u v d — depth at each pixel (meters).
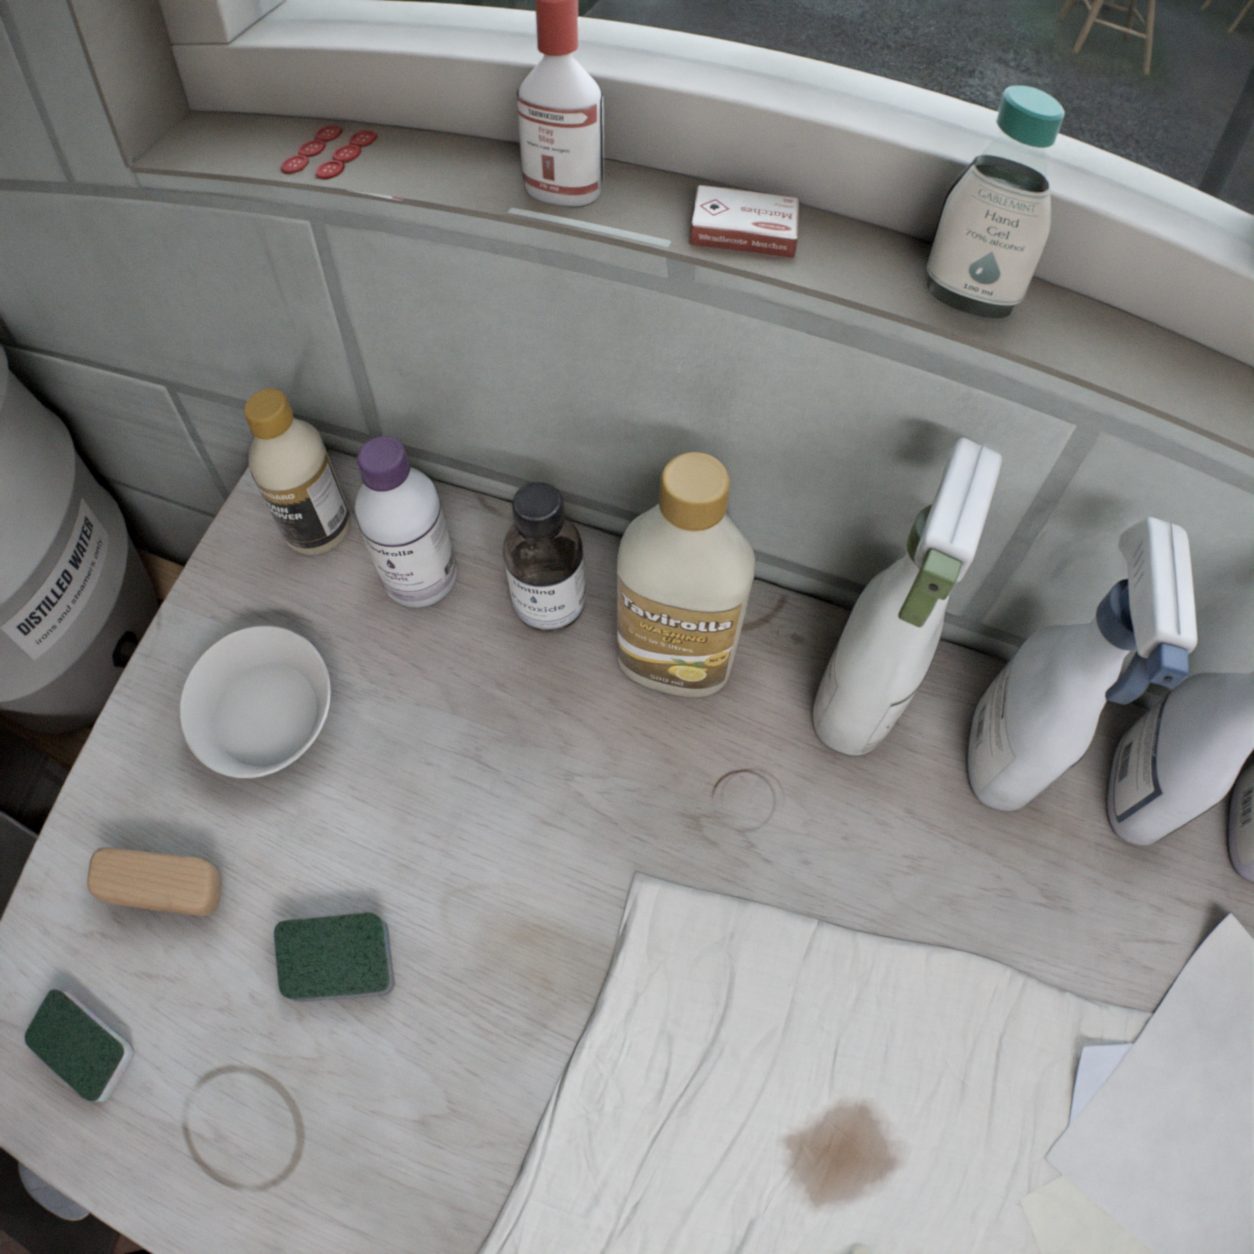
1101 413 0.438
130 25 0.447
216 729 0.613
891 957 0.551
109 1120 0.483
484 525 0.699
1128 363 0.430
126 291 0.640
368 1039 0.524
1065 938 0.555
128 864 0.536
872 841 0.589
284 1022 0.526
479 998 0.539
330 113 0.515
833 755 0.617
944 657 0.652
